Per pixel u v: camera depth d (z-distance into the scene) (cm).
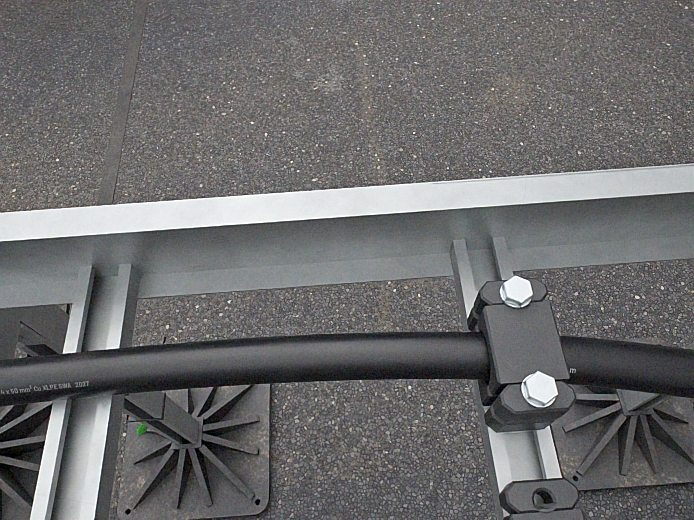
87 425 39.4
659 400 102.7
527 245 45.4
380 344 35.5
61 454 37.3
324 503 110.3
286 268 45.4
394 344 35.4
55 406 38.3
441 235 43.1
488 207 36.2
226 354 35.9
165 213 36.6
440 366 35.0
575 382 35.2
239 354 35.8
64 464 38.1
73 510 36.7
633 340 123.3
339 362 35.2
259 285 44.7
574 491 32.7
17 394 36.1
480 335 35.8
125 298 42.2
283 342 36.1
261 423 116.8
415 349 35.1
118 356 36.5
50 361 36.6
